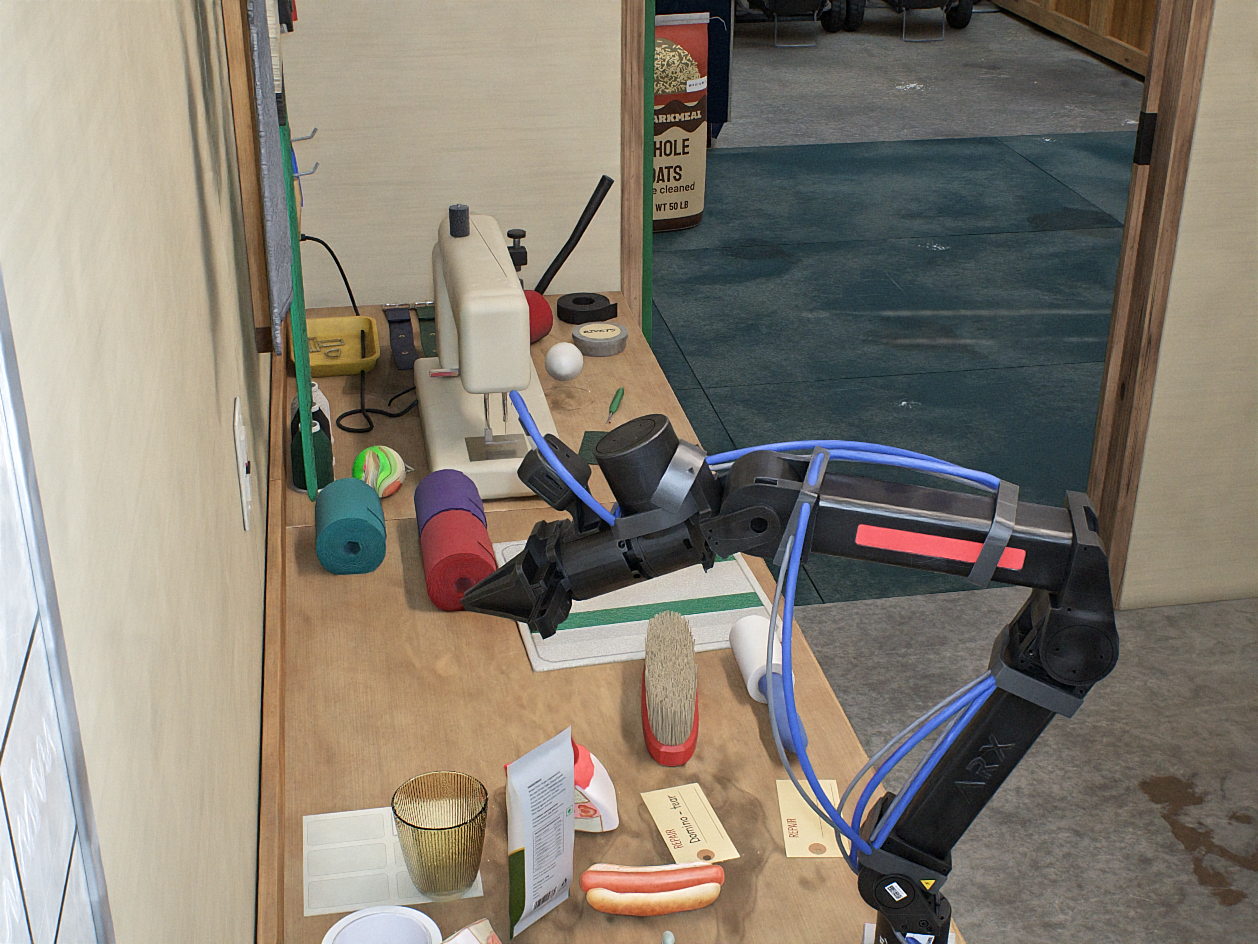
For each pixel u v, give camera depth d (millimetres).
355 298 2920
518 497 2222
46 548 494
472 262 2212
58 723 508
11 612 452
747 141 6998
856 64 8365
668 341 4925
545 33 2780
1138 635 3446
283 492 2136
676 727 1666
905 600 3568
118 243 838
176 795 904
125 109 911
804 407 4494
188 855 939
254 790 1484
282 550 1983
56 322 638
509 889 1436
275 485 2092
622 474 1214
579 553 1258
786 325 5051
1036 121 7341
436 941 1383
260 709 1648
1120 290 3280
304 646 1882
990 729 1270
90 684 652
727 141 6996
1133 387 3307
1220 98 3058
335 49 2728
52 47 678
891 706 3204
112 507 748
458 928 1465
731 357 4815
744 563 2054
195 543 1117
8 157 567
